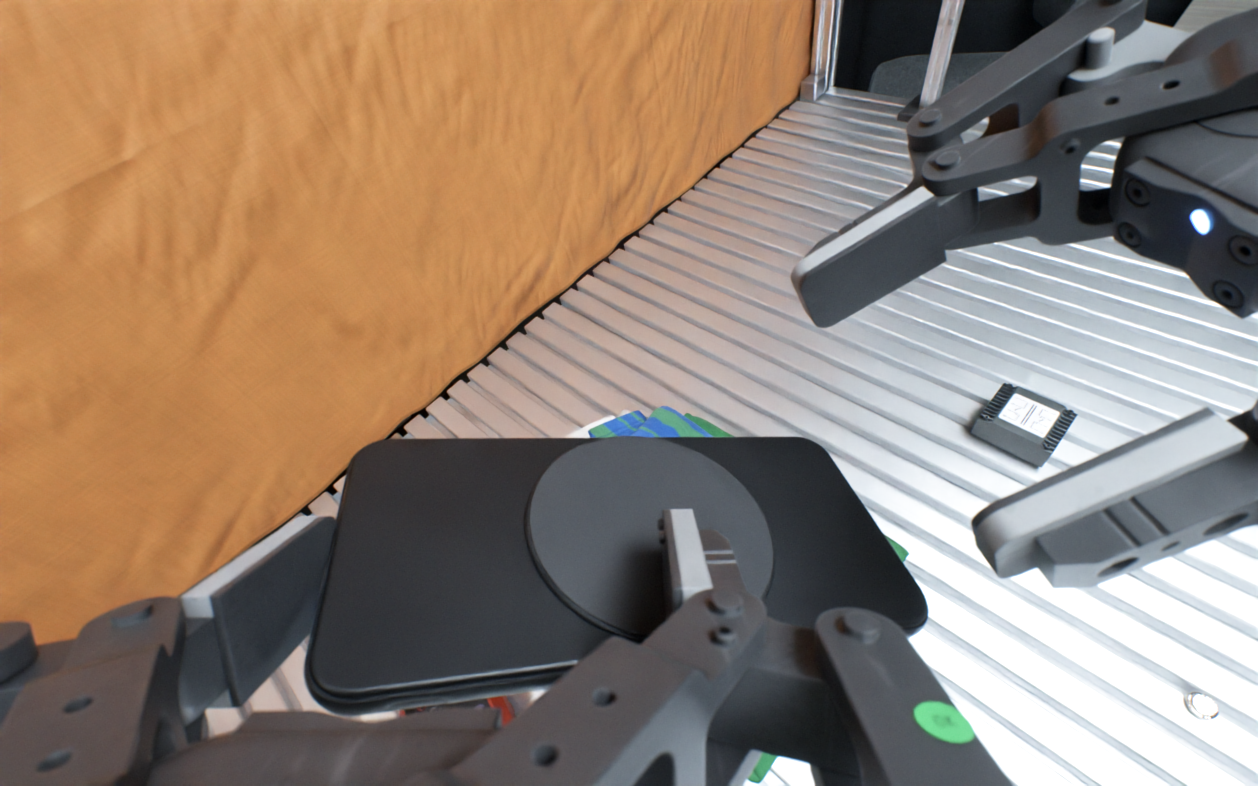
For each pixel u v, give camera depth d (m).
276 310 0.466
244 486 0.515
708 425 0.522
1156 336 0.515
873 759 0.058
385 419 0.600
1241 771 0.330
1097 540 0.087
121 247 0.377
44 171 0.335
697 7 0.652
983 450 0.474
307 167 0.436
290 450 0.532
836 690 0.070
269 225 0.433
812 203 0.722
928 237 0.141
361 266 0.502
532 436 0.572
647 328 0.638
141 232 0.380
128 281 0.387
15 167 0.326
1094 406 0.480
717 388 0.578
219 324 0.441
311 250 0.462
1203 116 0.108
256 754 0.061
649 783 0.065
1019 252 0.610
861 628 0.076
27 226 0.339
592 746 0.053
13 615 0.430
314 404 0.531
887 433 0.500
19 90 0.313
